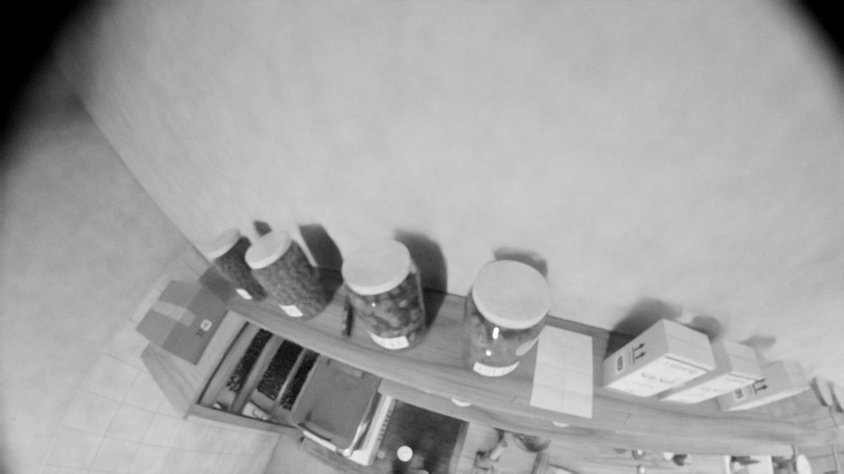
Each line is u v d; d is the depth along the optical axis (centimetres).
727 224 16.5
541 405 35.2
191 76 16.3
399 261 28.9
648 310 34.3
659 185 18.2
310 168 31.6
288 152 29.3
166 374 49.8
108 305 42.3
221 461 102.6
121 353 48.6
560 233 29.7
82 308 31.8
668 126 13.1
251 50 14.8
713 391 24.0
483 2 10.3
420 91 19.2
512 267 27.6
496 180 26.5
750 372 17.4
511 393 36.9
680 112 11.4
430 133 23.4
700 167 14.1
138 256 52.3
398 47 15.2
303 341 44.2
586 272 33.5
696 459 70.3
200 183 39.6
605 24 8.7
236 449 116.4
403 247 30.5
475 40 13.5
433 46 14.7
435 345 43.0
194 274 81.9
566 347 41.2
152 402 62.5
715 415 28.1
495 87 17.1
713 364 19.3
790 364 16.0
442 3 11.0
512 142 21.7
